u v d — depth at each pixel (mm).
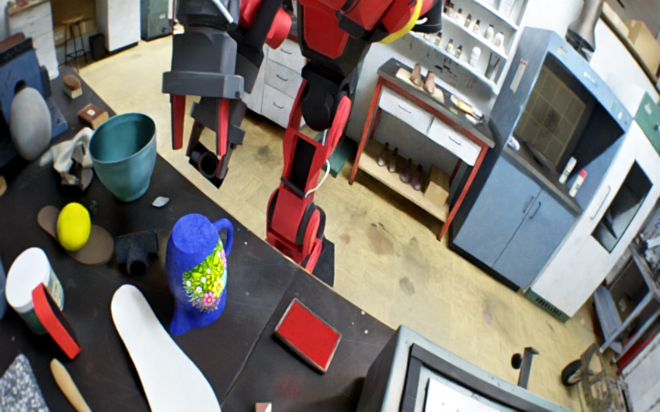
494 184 1728
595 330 2036
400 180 2255
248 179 1927
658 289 1294
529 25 1651
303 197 849
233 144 448
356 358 407
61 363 202
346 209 2070
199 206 499
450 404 246
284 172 846
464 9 1831
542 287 1901
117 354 263
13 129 235
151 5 2904
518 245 1823
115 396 228
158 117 2040
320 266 1416
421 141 2471
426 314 1632
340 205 2079
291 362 370
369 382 334
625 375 1232
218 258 331
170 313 342
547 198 1582
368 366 404
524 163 1554
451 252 2140
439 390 255
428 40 1985
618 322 1731
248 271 448
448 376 272
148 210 441
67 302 257
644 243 1607
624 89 1207
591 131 1525
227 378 319
